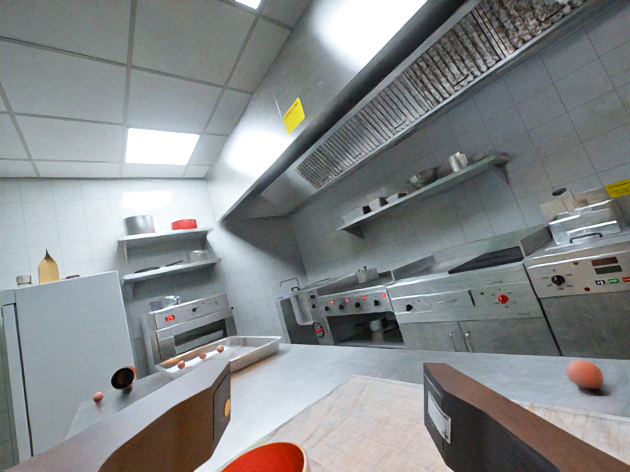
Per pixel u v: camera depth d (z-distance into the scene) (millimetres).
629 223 1375
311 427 383
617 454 216
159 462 79
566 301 1147
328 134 2558
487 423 79
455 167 1940
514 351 1318
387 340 2102
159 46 1574
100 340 1878
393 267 2682
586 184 1579
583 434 243
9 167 2184
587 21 1495
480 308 1403
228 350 1153
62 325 1790
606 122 1489
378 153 2537
